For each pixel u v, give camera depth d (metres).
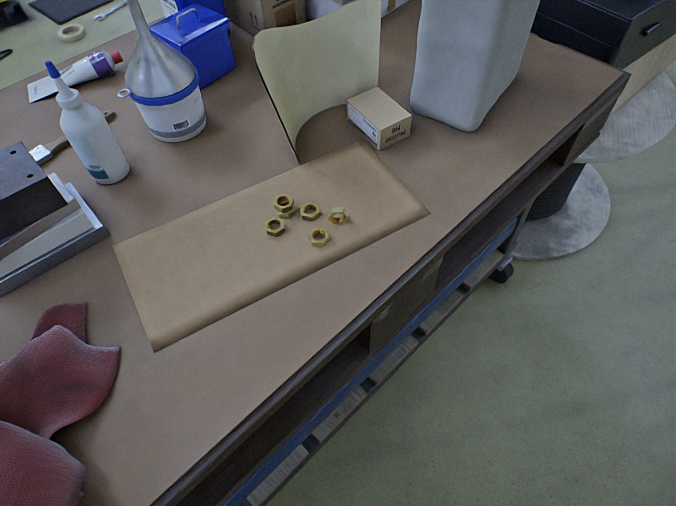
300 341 0.553
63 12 2.295
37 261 0.604
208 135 0.770
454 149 0.734
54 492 0.423
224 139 0.763
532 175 0.870
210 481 0.584
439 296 1.011
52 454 0.442
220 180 0.710
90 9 2.306
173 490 0.468
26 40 2.175
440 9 0.637
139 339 0.560
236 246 0.636
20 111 0.820
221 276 0.608
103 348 0.548
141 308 0.584
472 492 1.039
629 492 1.031
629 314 1.279
